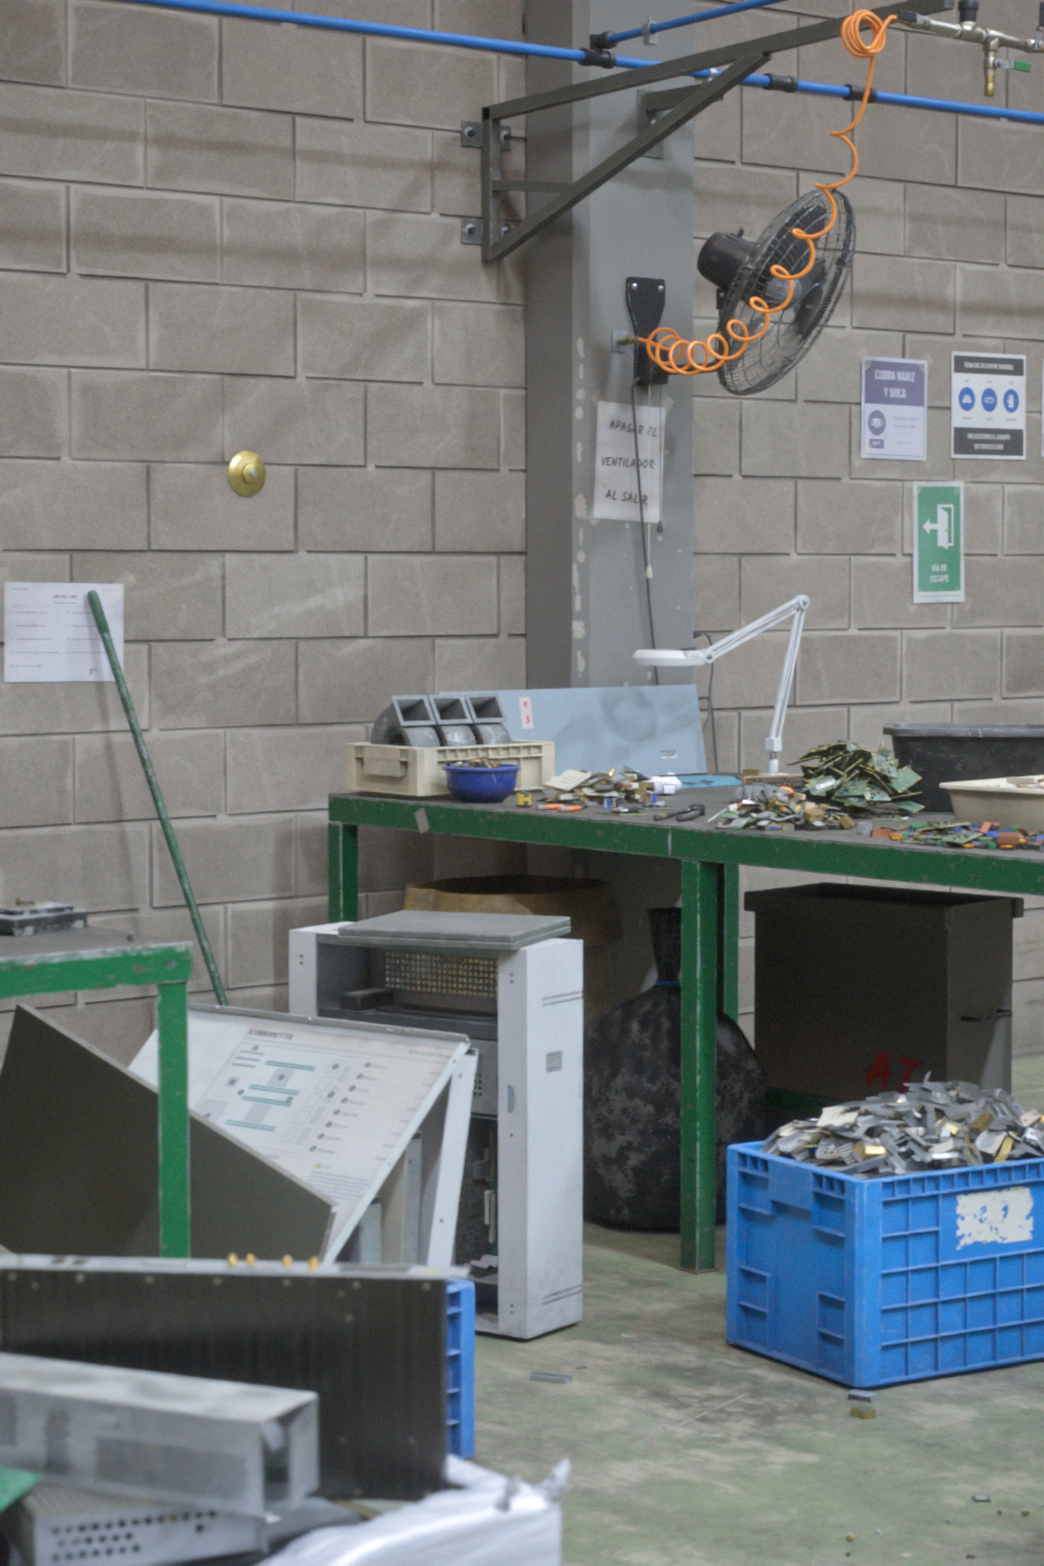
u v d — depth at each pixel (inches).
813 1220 213.64
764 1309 219.36
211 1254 186.66
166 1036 174.71
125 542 276.97
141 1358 122.09
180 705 281.54
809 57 326.14
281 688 288.29
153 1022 281.52
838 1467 192.73
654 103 300.10
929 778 258.71
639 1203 258.63
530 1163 222.66
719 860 241.76
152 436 278.27
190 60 278.77
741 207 321.13
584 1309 233.99
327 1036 199.94
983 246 343.92
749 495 323.84
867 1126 216.01
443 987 233.87
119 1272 121.97
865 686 335.83
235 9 261.18
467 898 269.33
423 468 297.56
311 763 290.90
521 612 305.65
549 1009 223.89
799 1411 205.57
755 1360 218.86
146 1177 189.59
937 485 341.11
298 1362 121.39
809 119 326.50
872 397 334.17
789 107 324.65
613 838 251.22
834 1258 212.81
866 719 336.18
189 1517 117.70
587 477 299.34
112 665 273.81
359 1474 121.40
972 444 344.21
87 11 271.89
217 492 282.83
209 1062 203.34
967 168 341.66
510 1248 223.50
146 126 276.35
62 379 272.16
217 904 285.35
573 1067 226.69
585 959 274.29
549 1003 223.86
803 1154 218.36
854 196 331.11
